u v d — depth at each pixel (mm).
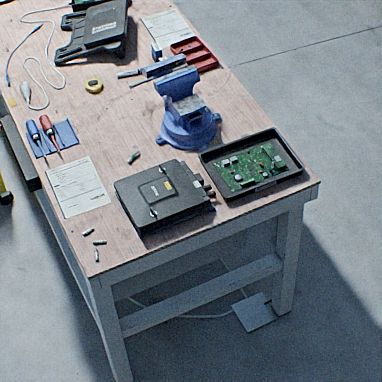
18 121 2480
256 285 2993
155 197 2152
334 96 3694
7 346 2845
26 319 2926
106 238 2146
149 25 2788
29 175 2344
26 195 3352
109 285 2135
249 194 2227
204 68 2592
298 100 3683
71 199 2245
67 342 2852
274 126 2412
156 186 2179
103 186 2273
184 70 2330
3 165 3480
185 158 2336
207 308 2933
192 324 2888
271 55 3917
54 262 3105
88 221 2189
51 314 2938
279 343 2815
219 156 2330
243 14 4165
